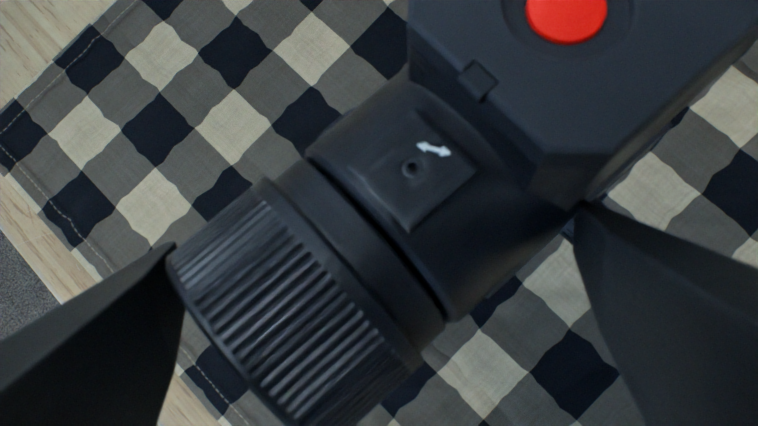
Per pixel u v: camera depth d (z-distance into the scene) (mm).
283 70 275
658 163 250
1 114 287
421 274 90
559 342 242
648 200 248
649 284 80
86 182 276
